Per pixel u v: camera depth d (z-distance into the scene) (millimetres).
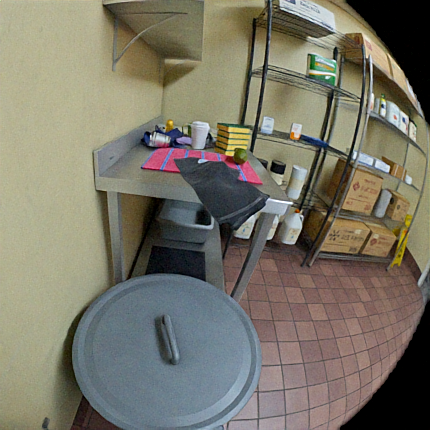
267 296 1338
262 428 598
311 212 1733
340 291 1330
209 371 433
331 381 729
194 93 1500
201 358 464
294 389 757
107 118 653
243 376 419
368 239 1423
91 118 548
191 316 575
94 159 603
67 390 527
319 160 1561
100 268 790
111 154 701
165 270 1261
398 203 1217
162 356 466
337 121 1357
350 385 642
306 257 1544
